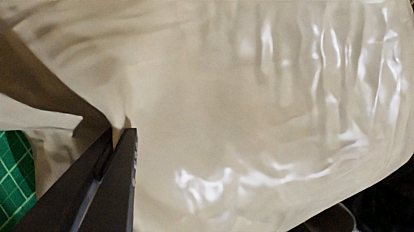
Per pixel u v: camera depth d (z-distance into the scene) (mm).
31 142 199
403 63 156
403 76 161
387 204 704
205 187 152
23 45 114
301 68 159
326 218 785
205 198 153
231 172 153
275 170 159
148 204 136
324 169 169
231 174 154
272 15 145
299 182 167
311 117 164
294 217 209
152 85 139
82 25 120
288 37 152
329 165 169
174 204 145
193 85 150
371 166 184
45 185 180
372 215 772
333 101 165
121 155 110
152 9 144
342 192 197
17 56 114
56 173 179
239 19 148
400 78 161
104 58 117
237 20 149
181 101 147
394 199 683
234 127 154
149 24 141
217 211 160
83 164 104
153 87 140
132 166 104
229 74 156
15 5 117
